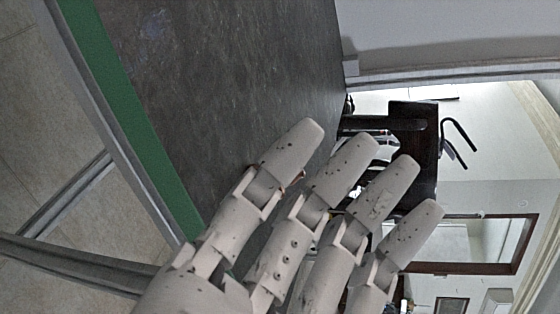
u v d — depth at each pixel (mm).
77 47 160
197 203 201
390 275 121
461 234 3776
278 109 337
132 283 366
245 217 99
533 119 2882
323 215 116
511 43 603
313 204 115
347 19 684
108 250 936
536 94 2949
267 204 106
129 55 151
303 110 421
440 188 2704
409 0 621
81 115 865
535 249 2806
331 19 624
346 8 670
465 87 3782
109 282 377
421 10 626
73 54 169
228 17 243
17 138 688
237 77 255
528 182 2395
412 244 119
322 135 109
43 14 153
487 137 2931
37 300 705
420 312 4040
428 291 3691
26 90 708
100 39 141
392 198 119
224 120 235
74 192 623
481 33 613
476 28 610
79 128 859
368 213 119
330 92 582
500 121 3070
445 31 635
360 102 4128
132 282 367
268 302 90
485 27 603
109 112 195
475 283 3367
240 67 261
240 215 99
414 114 986
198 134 205
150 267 382
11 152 673
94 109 187
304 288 106
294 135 107
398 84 700
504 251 4488
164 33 175
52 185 775
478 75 638
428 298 3785
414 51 682
